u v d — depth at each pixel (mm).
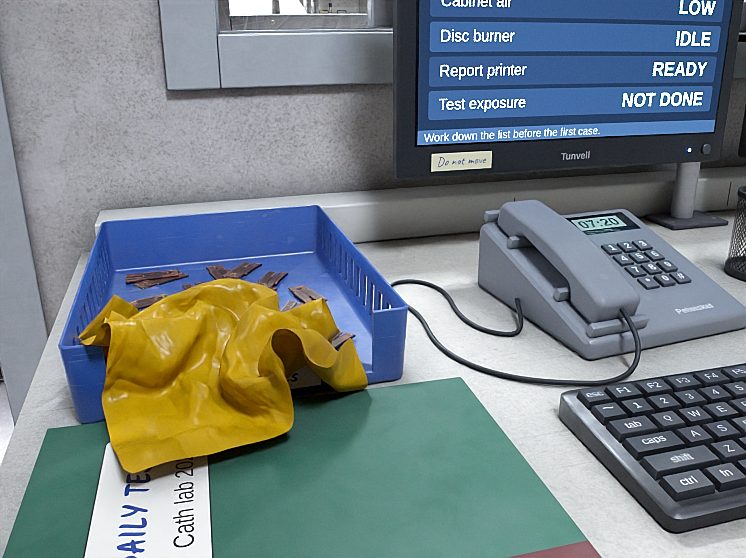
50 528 342
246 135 876
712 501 371
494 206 922
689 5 779
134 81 816
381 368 526
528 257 655
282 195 916
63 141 816
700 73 814
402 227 895
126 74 811
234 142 875
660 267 660
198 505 361
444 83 729
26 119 796
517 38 734
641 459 406
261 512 356
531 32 736
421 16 697
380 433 427
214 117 857
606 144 812
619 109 799
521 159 786
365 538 337
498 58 736
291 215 815
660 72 798
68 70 791
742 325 616
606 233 709
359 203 868
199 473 388
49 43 775
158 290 719
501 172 786
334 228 734
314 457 403
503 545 331
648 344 580
